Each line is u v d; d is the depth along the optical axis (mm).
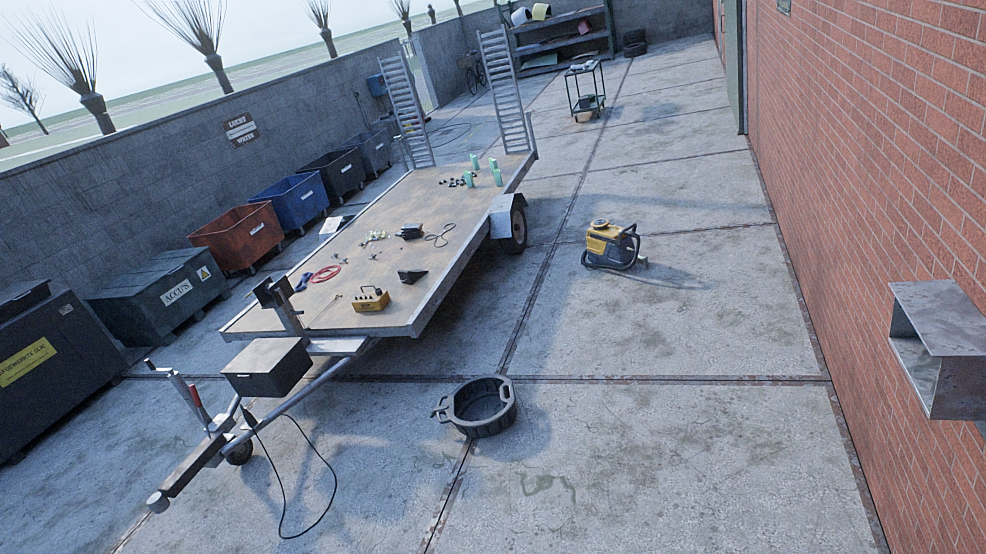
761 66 4882
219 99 7376
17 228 5121
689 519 2372
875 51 1873
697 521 2355
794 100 3412
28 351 4216
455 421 3081
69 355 4485
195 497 3299
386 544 2654
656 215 5152
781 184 4159
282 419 3780
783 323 3347
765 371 3031
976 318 1253
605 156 7107
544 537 2472
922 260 1587
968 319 1257
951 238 1394
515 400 3121
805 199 3264
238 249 6187
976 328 1227
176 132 6754
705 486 2494
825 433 2582
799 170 3395
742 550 2198
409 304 3708
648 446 2777
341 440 3424
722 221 4714
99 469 3804
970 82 1250
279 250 6939
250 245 6376
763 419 2745
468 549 2516
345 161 8198
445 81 14248
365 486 3027
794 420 2692
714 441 2702
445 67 14300
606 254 4400
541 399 3292
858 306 2281
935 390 1234
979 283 1267
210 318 5671
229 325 4124
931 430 1601
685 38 13951
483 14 15225
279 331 3870
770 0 4120
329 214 7965
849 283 2398
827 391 2799
